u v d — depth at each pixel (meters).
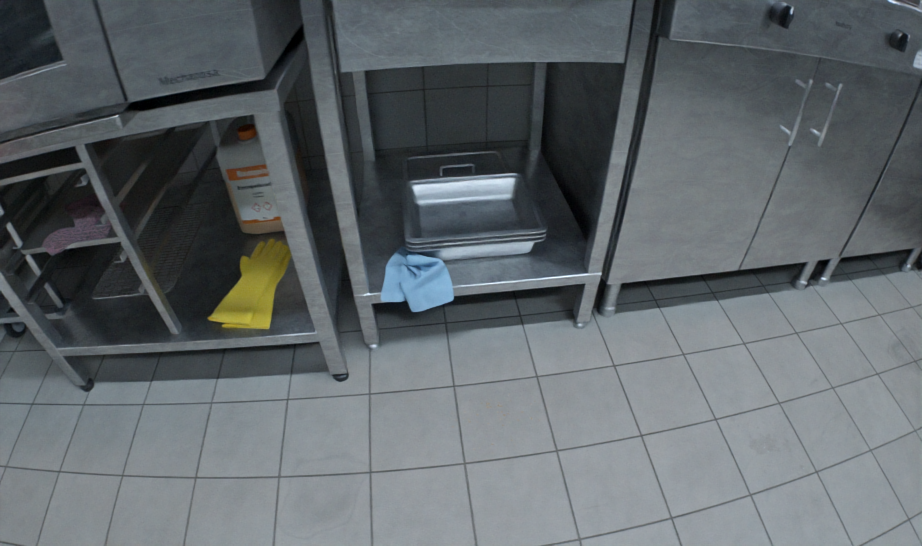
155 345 0.970
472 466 0.963
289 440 0.999
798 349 1.163
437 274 1.082
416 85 1.432
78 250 1.508
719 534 0.818
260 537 0.829
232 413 1.043
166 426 1.003
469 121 1.536
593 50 0.732
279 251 1.184
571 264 1.133
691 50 0.772
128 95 0.552
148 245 1.206
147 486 0.884
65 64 0.501
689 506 0.871
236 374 1.129
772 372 1.112
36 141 0.532
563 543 0.833
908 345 1.142
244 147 1.084
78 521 0.797
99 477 0.884
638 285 1.365
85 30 0.480
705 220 1.049
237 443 0.985
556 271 1.115
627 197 0.983
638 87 0.811
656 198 0.989
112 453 0.934
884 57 0.757
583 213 1.265
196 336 0.987
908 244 1.238
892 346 1.145
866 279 1.369
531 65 1.431
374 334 1.153
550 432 1.021
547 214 1.284
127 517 0.824
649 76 0.817
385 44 0.689
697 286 1.358
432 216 1.233
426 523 0.869
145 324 1.009
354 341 1.217
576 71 1.187
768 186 1.003
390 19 0.664
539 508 0.890
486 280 1.094
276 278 1.127
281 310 1.051
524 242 1.094
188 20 0.507
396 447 0.995
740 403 1.050
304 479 0.931
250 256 1.193
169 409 1.039
